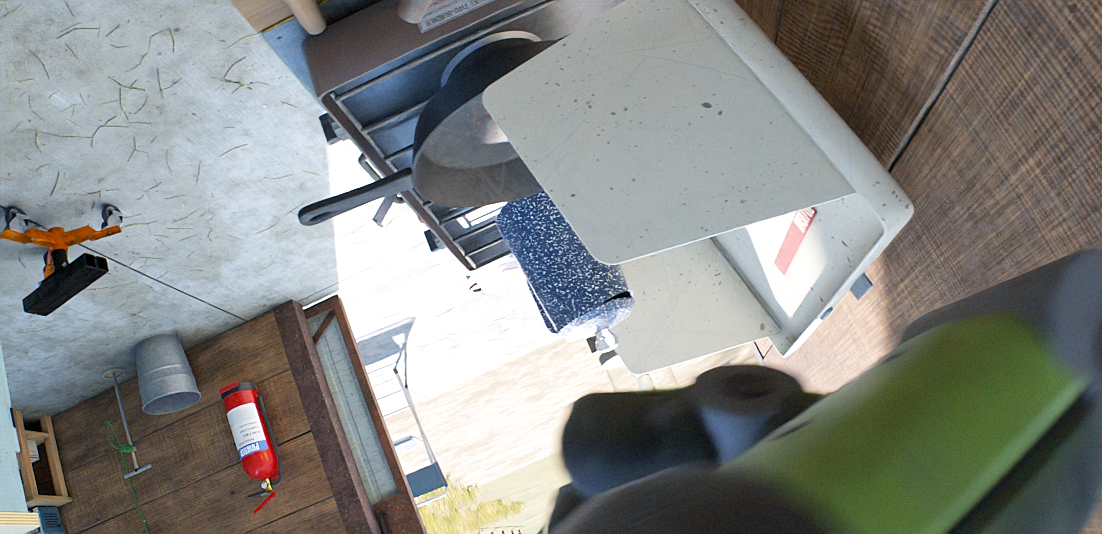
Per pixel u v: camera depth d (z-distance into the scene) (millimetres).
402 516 3083
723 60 657
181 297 2825
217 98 1946
